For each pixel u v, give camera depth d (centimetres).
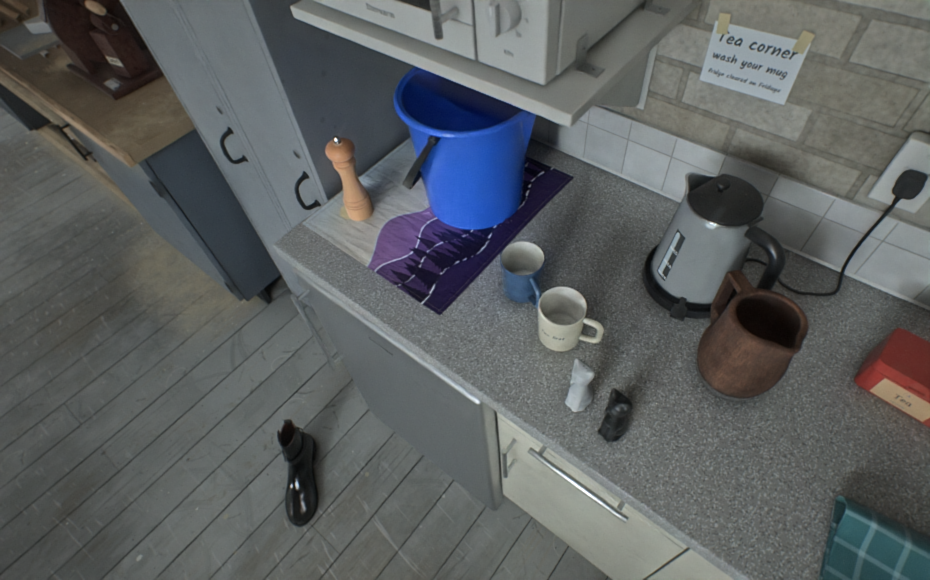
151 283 227.1
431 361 94.7
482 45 67.9
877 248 91.3
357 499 166.9
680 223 85.7
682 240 86.0
